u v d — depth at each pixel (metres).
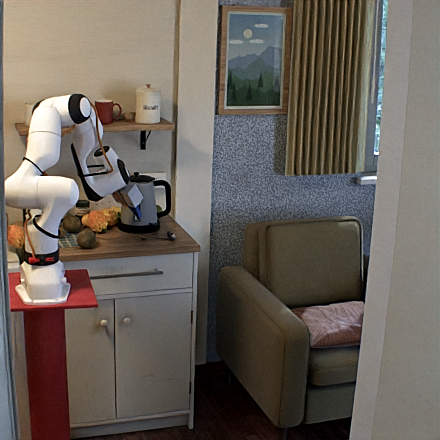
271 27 3.690
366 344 1.789
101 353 3.326
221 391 3.922
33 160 2.627
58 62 3.427
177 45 3.579
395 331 1.586
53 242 2.677
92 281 3.225
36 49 3.379
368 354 1.782
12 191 2.603
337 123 3.877
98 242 3.301
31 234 2.646
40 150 2.637
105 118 3.433
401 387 1.578
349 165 3.956
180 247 3.287
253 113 3.771
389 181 1.657
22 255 3.257
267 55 3.723
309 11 3.695
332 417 3.399
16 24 3.319
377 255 1.723
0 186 1.338
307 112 3.818
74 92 3.488
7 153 3.464
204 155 3.746
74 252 3.171
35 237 2.645
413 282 1.520
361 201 4.115
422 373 1.510
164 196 3.761
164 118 3.656
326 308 3.628
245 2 3.620
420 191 1.477
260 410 3.753
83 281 2.830
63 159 3.556
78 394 3.344
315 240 3.750
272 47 3.720
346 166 3.972
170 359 3.439
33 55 3.382
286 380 3.244
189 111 3.662
